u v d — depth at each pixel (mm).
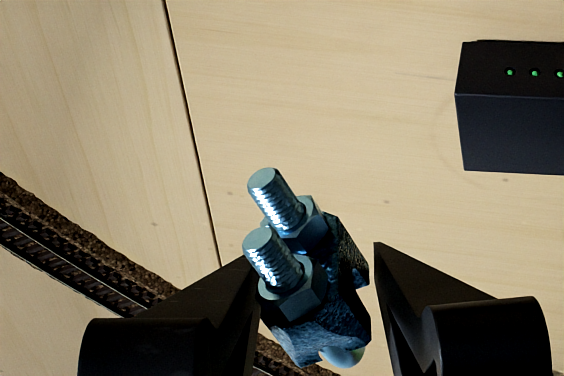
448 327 213
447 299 241
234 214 515
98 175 502
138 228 532
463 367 211
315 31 416
